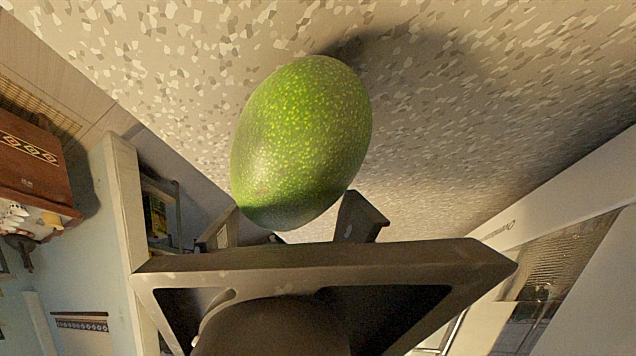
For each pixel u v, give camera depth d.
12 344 2.037
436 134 0.107
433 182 0.149
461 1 0.060
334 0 0.059
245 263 0.062
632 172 0.083
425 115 0.096
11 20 0.571
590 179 0.100
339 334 0.061
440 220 0.217
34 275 1.951
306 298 0.064
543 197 0.128
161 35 0.066
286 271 0.057
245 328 0.058
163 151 1.057
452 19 0.063
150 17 0.062
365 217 0.074
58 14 0.061
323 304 0.064
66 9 0.060
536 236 0.125
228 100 0.087
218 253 0.072
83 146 1.018
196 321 0.105
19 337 2.068
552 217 0.117
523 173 0.140
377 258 0.052
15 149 0.794
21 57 0.655
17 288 1.978
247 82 0.080
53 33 0.065
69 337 1.954
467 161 0.127
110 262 1.247
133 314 1.267
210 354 0.056
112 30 0.065
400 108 0.092
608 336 0.077
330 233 0.251
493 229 0.175
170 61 0.073
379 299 0.071
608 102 0.091
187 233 2.238
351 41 0.068
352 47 0.070
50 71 0.694
